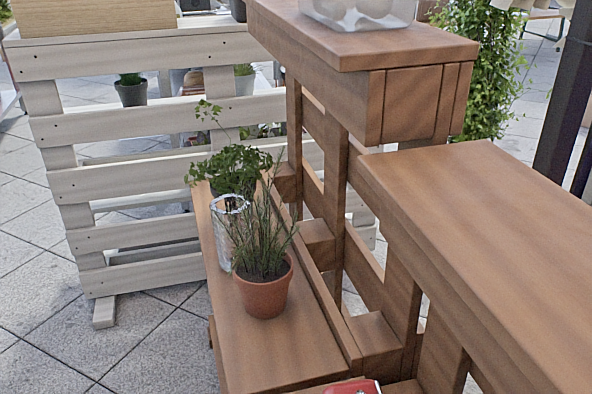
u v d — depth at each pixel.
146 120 1.549
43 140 1.501
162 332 1.744
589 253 0.410
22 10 1.312
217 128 1.622
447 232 0.442
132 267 1.815
